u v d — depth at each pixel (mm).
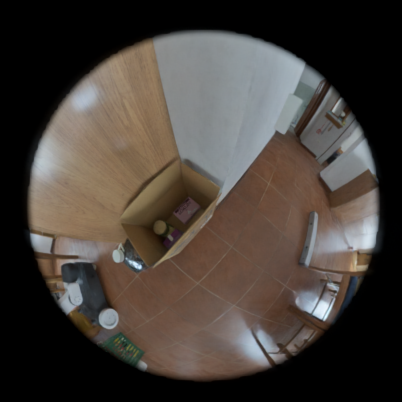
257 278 445
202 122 177
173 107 169
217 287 442
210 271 487
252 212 619
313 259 413
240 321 307
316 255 420
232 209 630
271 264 472
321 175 710
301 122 1102
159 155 304
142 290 409
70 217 97
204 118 163
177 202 569
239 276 464
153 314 329
